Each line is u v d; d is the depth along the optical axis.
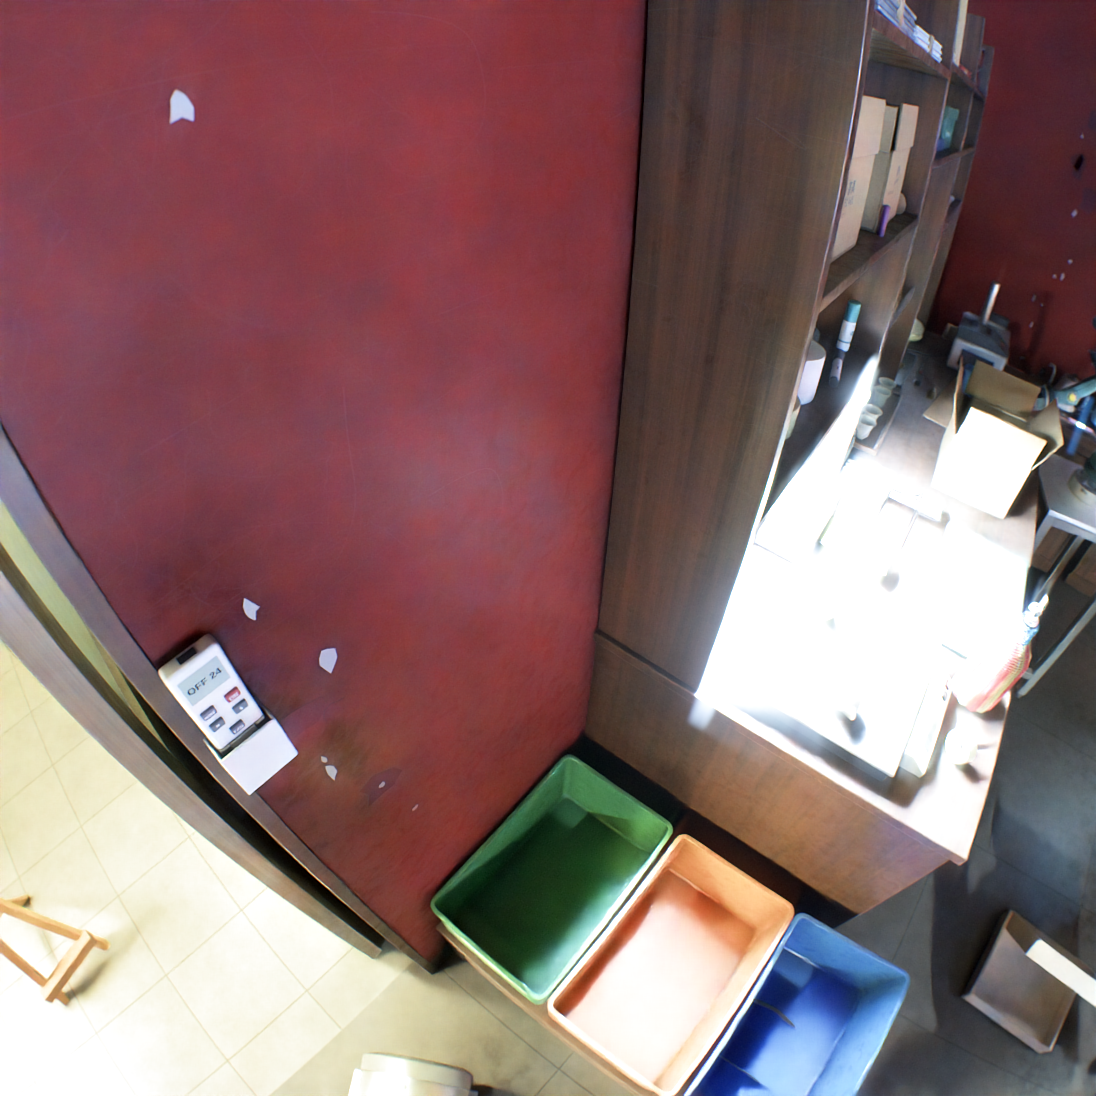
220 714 0.401
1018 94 1.584
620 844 1.242
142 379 0.281
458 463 0.533
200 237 0.270
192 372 0.304
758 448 0.617
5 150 0.172
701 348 0.598
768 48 0.382
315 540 0.438
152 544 0.328
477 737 0.838
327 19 0.253
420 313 0.418
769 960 0.903
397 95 0.313
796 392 0.566
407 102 0.320
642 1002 0.993
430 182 0.366
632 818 1.173
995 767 1.640
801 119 0.403
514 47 0.354
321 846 0.635
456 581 0.616
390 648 0.576
